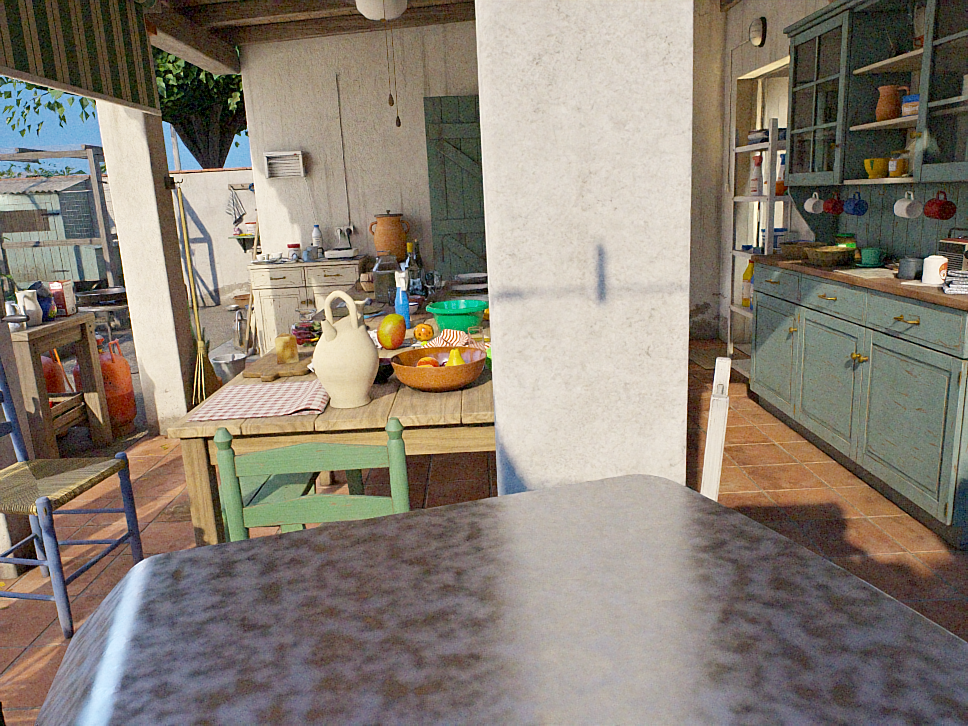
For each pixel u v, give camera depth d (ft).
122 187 12.887
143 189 12.902
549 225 2.799
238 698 1.536
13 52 8.869
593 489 2.519
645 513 2.313
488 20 2.638
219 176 30.994
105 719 1.495
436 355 7.193
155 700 1.542
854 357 9.749
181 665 1.657
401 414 6.010
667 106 2.708
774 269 12.444
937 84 8.910
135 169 12.822
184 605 1.908
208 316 29.025
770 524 9.056
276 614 1.845
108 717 1.499
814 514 9.265
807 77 12.566
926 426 8.405
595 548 2.103
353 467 4.550
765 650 1.607
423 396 6.523
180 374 13.671
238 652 1.695
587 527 2.237
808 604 1.774
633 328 2.895
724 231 19.288
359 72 18.442
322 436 6.110
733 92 18.119
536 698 1.491
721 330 19.908
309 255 18.140
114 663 1.686
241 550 2.199
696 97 18.694
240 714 1.487
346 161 18.924
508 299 2.861
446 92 18.579
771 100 17.846
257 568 2.084
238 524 4.598
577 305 2.870
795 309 11.699
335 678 1.585
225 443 4.432
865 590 1.822
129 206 12.964
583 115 2.711
